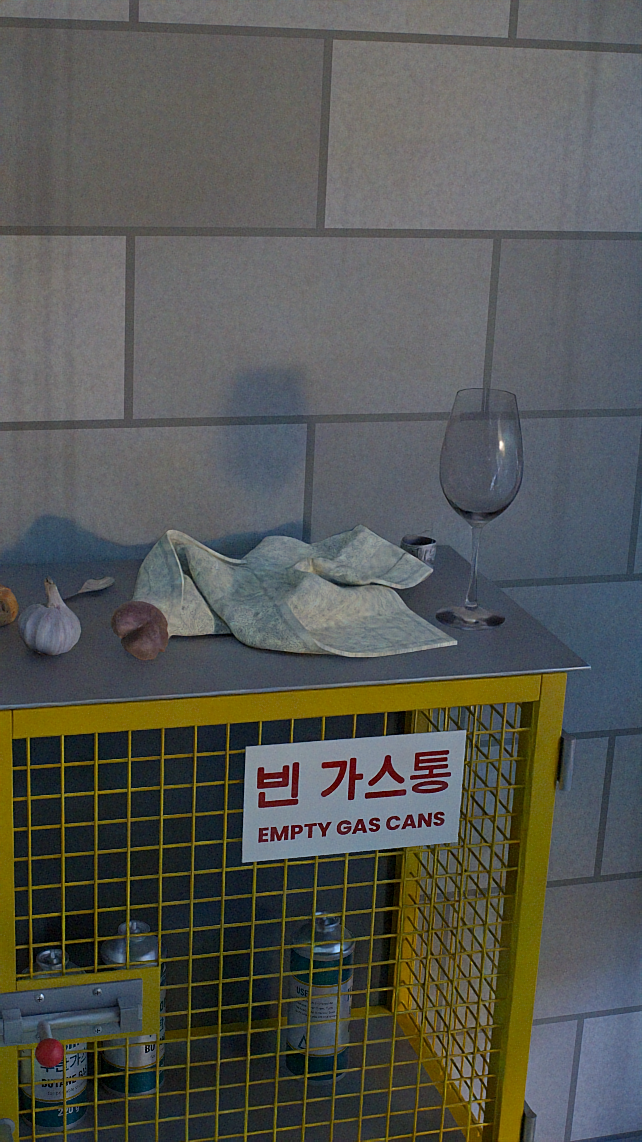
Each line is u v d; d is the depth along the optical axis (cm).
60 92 166.6
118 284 174.1
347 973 190.3
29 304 172.2
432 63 175.9
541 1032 219.3
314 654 158.7
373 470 188.3
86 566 180.4
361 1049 200.6
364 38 173.2
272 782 154.9
